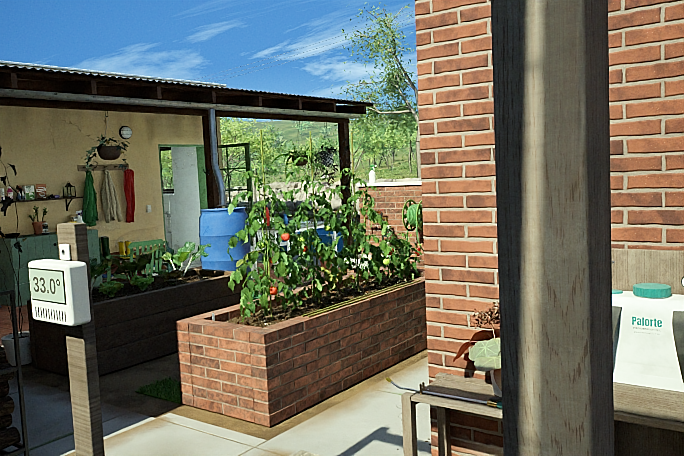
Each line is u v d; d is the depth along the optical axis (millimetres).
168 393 4504
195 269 6662
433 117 2854
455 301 2875
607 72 504
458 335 2882
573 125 464
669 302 2196
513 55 485
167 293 5543
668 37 2281
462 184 2802
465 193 2797
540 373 496
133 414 4162
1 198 8202
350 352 4511
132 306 5263
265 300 4118
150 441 3724
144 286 5570
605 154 502
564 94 466
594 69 476
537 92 477
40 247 8286
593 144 476
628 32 2356
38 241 8264
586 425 479
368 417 3927
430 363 2981
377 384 4517
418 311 5260
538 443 502
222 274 6411
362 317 4619
